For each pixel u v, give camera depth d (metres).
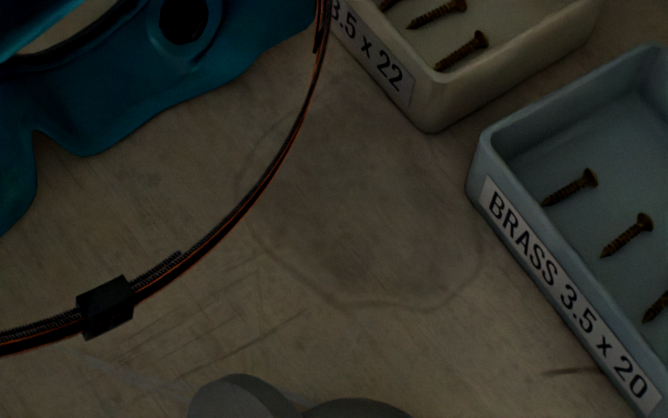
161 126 0.433
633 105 0.447
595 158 0.436
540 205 0.424
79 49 0.431
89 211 0.416
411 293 0.412
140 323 0.399
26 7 0.359
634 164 0.436
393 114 0.442
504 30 0.458
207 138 0.432
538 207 0.392
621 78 0.432
